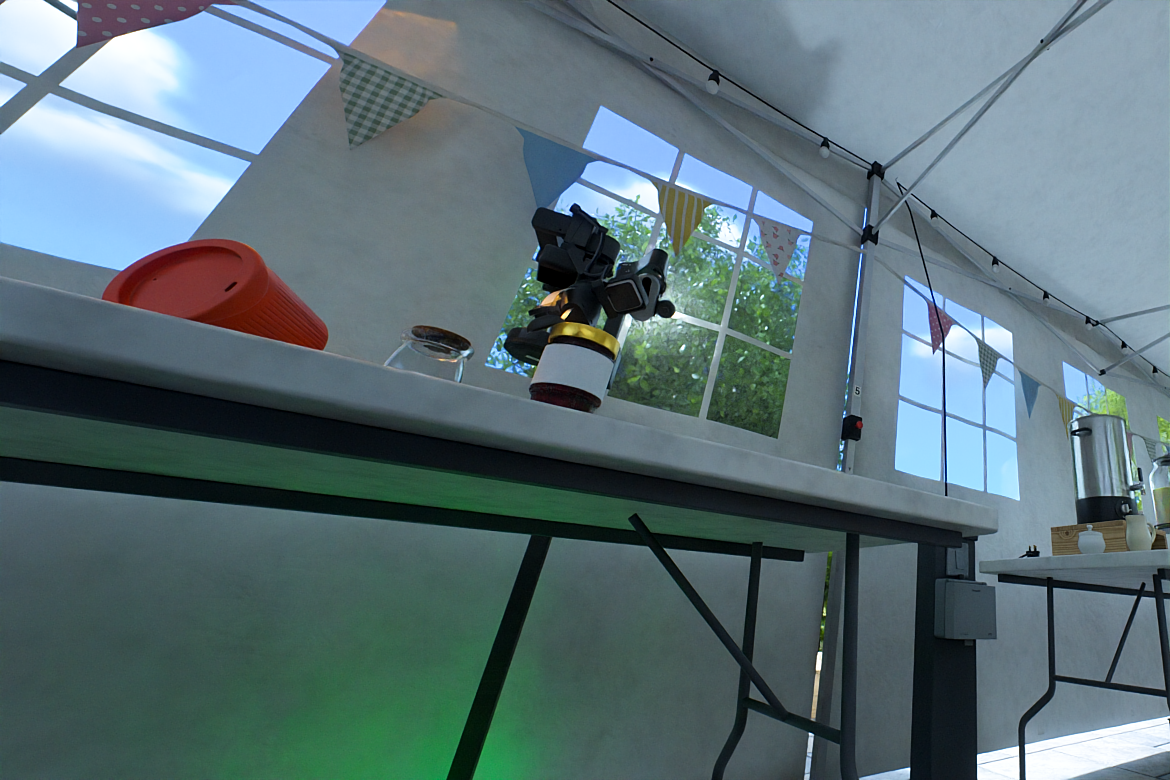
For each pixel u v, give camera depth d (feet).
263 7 3.682
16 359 1.185
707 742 4.361
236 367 1.295
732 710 4.565
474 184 4.411
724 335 5.548
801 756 4.855
